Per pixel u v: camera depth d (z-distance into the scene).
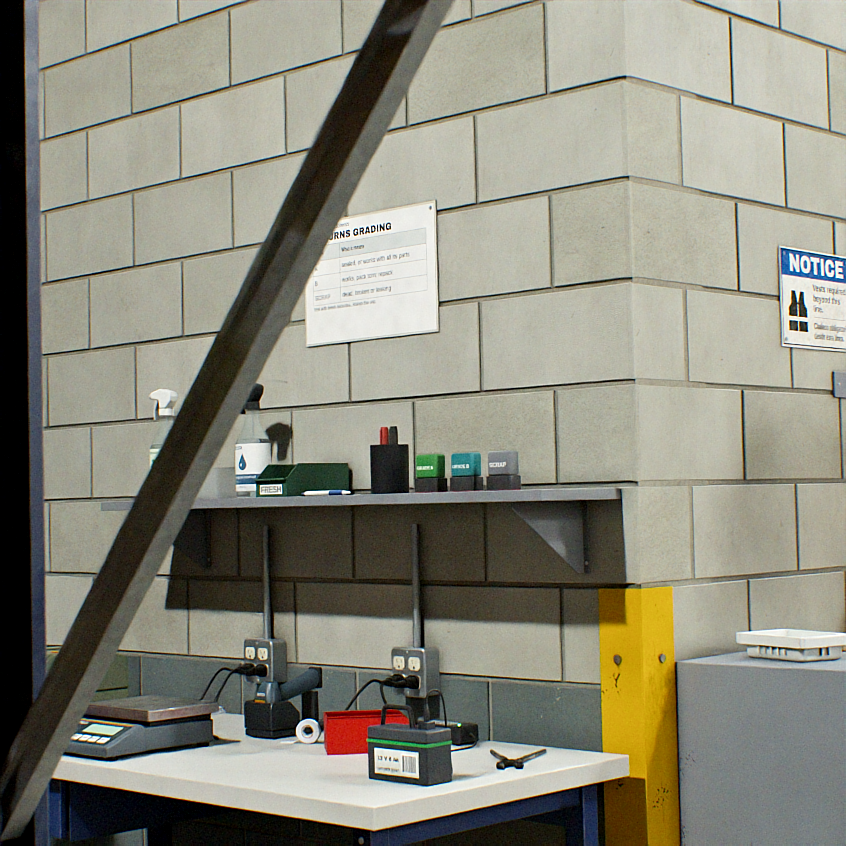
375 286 3.929
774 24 3.871
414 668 3.762
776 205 3.842
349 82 1.331
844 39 4.096
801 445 3.866
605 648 3.455
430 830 3.027
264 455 4.013
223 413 1.438
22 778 1.634
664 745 3.428
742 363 3.709
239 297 1.417
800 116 3.932
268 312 1.392
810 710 3.250
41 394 1.692
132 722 3.547
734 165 3.724
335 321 4.019
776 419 3.796
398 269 3.880
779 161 3.857
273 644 4.092
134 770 3.305
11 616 1.730
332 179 1.342
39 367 1.692
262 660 4.109
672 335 3.528
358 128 1.323
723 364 3.656
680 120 3.588
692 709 3.435
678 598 3.498
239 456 4.039
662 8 3.559
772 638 3.426
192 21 4.423
